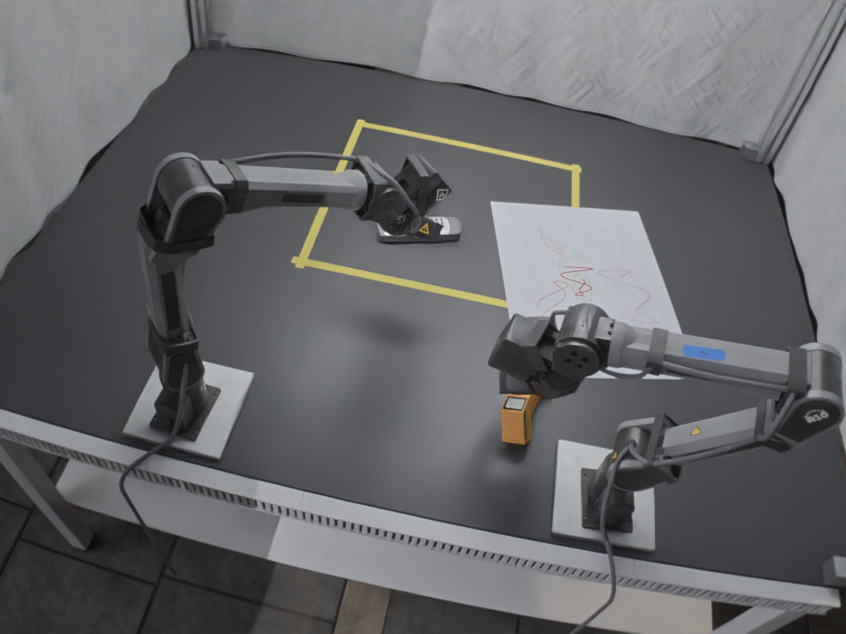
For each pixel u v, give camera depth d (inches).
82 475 58.16
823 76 57.90
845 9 52.81
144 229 29.16
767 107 63.76
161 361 35.67
